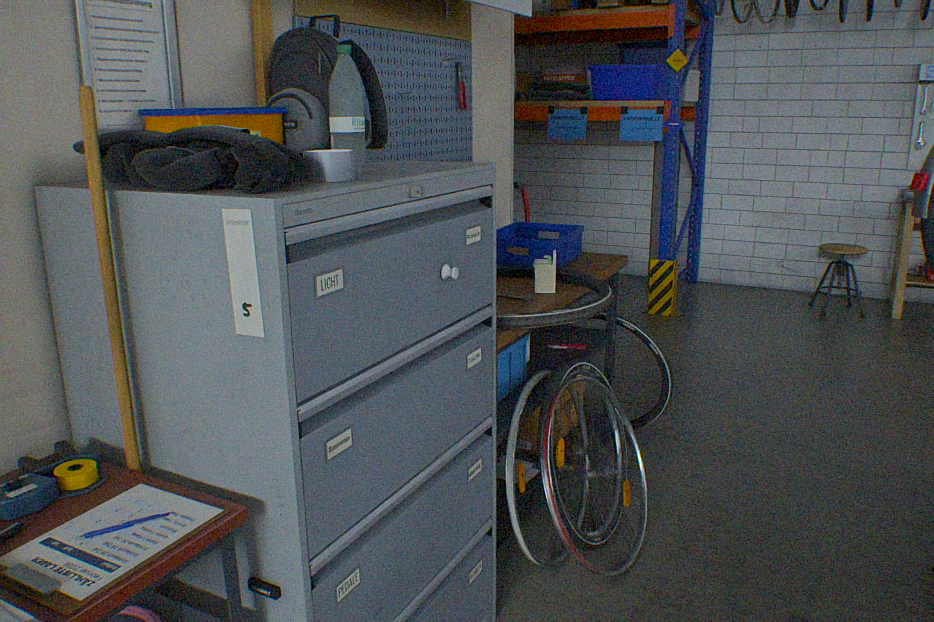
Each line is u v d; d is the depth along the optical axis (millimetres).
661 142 6285
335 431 1377
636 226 6556
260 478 1326
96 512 1251
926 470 3058
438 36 2703
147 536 1181
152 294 1345
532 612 2234
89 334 1460
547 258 2765
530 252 2791
